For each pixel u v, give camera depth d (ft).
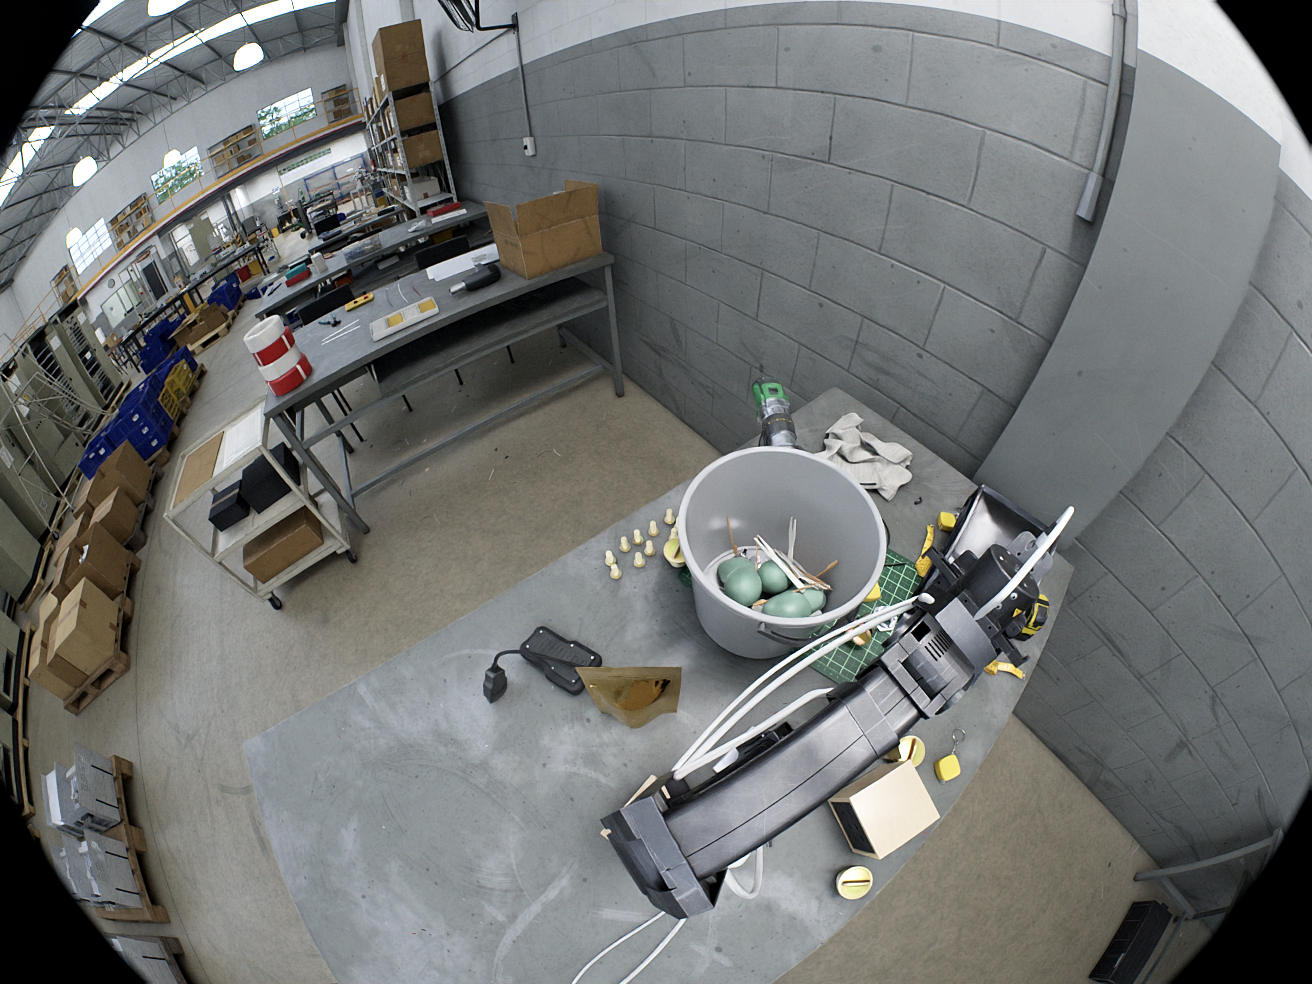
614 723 1.920
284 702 4.033
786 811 0.662
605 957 1.086
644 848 0.756
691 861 0.613
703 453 6.983
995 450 2.618
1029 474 2.426
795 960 1.018
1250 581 0.952
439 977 0.878
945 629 0.888
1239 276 0.580
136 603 4.545
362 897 1.117
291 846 1.201
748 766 0.745
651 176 4.846
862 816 1.284
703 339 5.848
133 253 17.476
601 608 2.359
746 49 2.753
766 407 2.377
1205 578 1.400
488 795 1.639
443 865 1.350
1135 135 0.777
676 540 2.505
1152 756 1.803
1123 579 2.183
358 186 25.853
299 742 1.665
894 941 2.182
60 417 6.717
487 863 1.392
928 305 2.989
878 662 0.844
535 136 6.477
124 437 6.227
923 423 3.595
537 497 6.480
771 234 3.952
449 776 1.686
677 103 3.786
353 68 24.536
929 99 1.955
